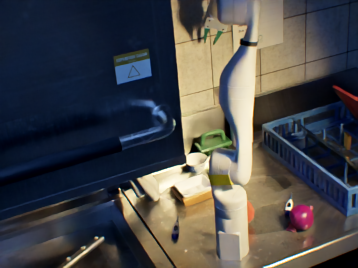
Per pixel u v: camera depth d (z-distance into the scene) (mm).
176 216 1956
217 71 2233
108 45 1204
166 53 1266
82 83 1213
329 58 2430
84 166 1294
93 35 1182
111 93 1249
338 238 1778
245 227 1722
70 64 1187
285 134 2325
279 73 2356
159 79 1283
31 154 1232
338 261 2650
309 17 2307
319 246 1754
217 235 1744
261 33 2236
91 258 1988
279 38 2279
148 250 1823
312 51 2379
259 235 1840
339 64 2464
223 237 1719
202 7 2101
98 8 1164
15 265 1987
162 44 1254
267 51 2290
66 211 2029
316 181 1995
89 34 1178
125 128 1298
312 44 2365
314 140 2166
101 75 1224
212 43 2176
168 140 1357
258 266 1700
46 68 1170
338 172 2102
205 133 2233
